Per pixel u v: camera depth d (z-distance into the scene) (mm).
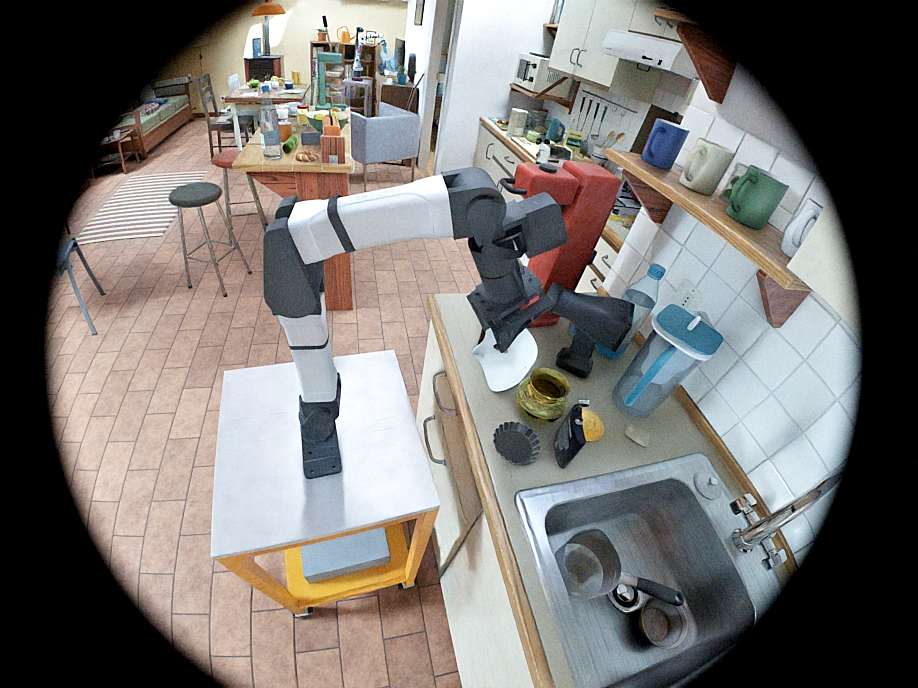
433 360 1104
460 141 3219
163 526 1228
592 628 638
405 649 1109
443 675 1069
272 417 723
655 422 823
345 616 1152
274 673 980
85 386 1563
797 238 466
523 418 774
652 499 776
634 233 1016
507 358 830
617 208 1846
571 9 2042
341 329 2155
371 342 2117
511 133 2616
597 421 754
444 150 3249
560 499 650
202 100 3222
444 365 884
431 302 1015
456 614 992
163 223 2710
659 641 614
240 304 2173
